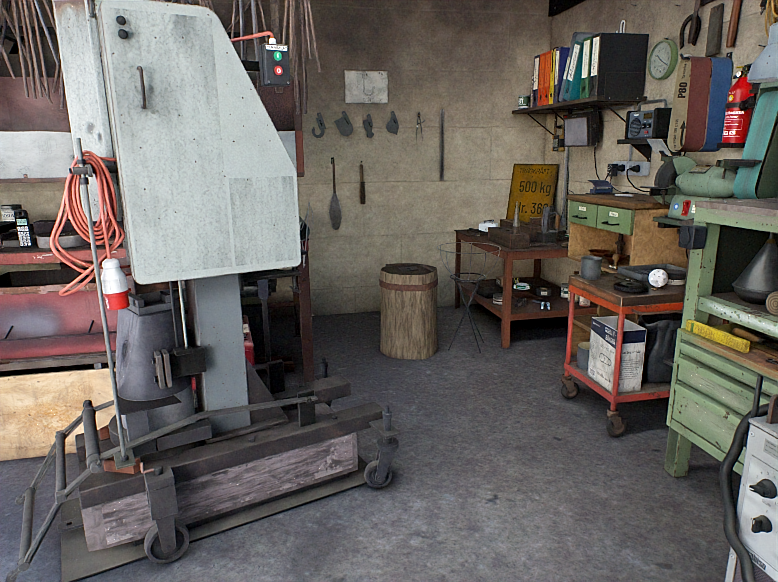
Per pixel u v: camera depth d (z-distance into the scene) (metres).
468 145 4.066
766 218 1.590
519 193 4.133
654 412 2.548
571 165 3.838
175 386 1.731
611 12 3.296
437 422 2.481
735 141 2.372
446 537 1.743
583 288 2.440
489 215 4.227
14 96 2.179
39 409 2.197
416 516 1.845
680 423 1.899
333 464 1.972
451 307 4.294
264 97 2.367
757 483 1.001
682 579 1.561
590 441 2.303
